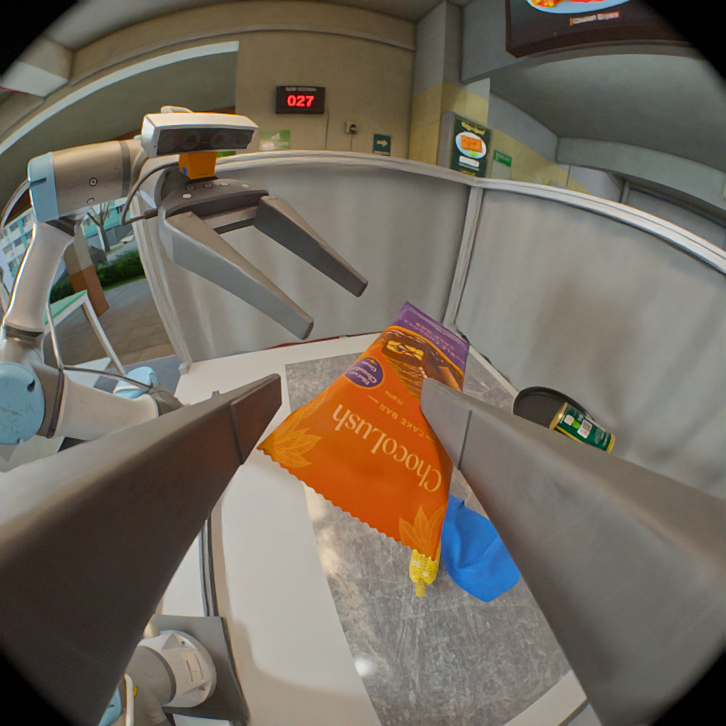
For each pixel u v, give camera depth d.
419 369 0.131
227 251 0.112
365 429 0.088
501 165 1.539
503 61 0.470
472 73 0.663
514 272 0.609
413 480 0.083
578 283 0.425
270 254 0.607
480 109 0.916
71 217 0.105
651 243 0.219
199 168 0.120
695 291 0.155
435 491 0.083
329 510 0.393
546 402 0.459
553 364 0.549
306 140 1.143
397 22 0.583
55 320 0.771
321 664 0.179
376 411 0.094
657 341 0.258
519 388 0.669
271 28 0.483
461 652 0.186
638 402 0.306
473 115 0.945
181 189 0.114
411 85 0.989
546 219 0.447
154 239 0.448
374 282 0.763
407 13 0.492
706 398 0.150
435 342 0.165
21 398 0.072
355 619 0.243
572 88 0.550
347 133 1.178
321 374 0.688
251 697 0.113
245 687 0.125
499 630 0.204
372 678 0.163
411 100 1.077
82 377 1.211
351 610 0.254
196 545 0.301
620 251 0.292
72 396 0.135
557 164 1.594
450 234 0.727
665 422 0.242
